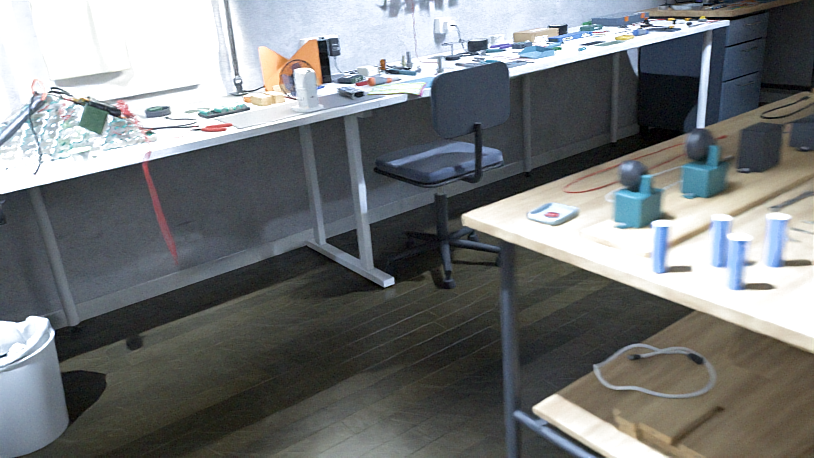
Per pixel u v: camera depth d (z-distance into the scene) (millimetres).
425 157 2675
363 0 3048
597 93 4150
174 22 2576
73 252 2590
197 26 2651
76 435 1992
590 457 1225
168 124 2305
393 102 2425
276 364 2248
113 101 2540
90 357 2398
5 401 1847
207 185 2834
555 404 1346
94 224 2609
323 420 1952
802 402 1246
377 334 2370
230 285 2846
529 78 3647
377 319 2469
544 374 2066
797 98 1796
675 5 4107
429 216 3393
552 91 3913
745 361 1427
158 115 2432
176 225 2799
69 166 1882
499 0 3512
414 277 2765
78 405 2132
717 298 871
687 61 4010
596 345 2189
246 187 2939
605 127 4277
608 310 2388
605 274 997
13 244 2463
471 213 1226
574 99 4041
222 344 2400
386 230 3268
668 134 4384
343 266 2924
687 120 4115
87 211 2582
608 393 1365
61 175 1847
